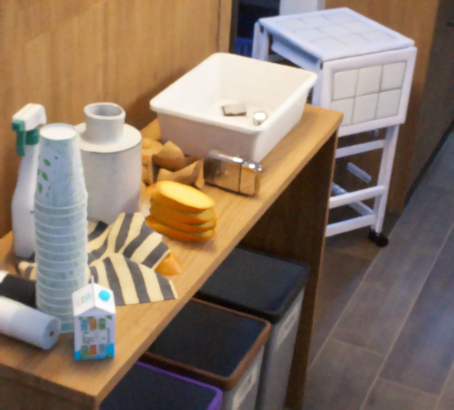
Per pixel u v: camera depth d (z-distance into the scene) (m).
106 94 2.093
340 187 3.924
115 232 1.797
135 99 2.226
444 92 4.074
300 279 2.524
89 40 1.970
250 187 1.990
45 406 1.520
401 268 3.533
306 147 2.225
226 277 2.697
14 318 1.537
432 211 3.908
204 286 2.739
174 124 2.121
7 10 1.688
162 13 2.243
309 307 2.672
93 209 1.852
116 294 1.684
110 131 1.817
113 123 1.810
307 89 2.253
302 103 2.307
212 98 2.384
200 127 2.097
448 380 3.005
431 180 4.138
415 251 3.640
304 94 2.293
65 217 1.482
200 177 2.071
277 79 2.349
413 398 2.922
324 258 3.559
